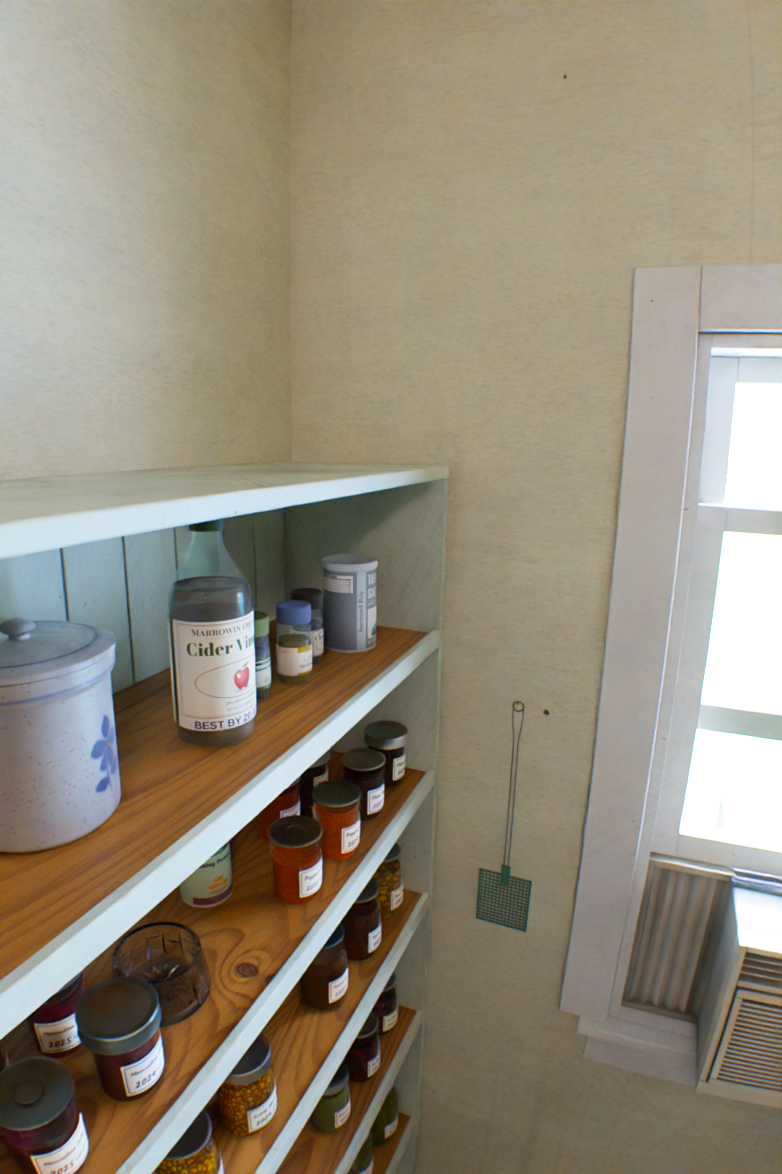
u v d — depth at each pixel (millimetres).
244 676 675
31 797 478
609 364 935
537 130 903
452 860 1216
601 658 1026
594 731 1054
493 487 1042
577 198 903
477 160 947
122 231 761
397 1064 1136
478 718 1135
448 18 914
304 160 1058
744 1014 907
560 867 1127
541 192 921
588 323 935
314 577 1157
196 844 515
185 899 799
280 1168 936
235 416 1015
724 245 838
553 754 1091
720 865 1063
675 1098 1121
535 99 894
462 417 1040
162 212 817
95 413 761
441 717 1165
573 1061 1197
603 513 981
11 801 474
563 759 1086
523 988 1210
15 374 655
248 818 585
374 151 1008
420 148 978
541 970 1185
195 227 879
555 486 1002
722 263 845
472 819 1181
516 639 1078
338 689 838
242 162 954
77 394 733
